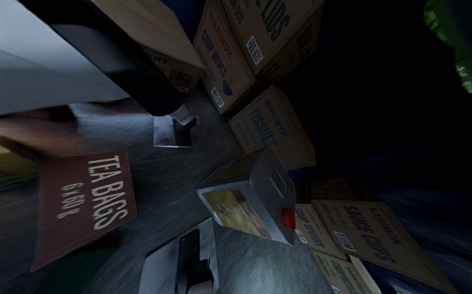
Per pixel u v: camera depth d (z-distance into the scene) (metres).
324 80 0.789
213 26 0.586
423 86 0.632
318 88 0.816
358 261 0.900
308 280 0.776
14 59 0.081
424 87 0.631
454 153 0.670
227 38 0.565
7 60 0.080
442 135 0.651
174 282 0.325
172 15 0.502
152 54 0.369
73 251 0.257
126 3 0.357
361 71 0.700
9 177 0.219
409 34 0.616
